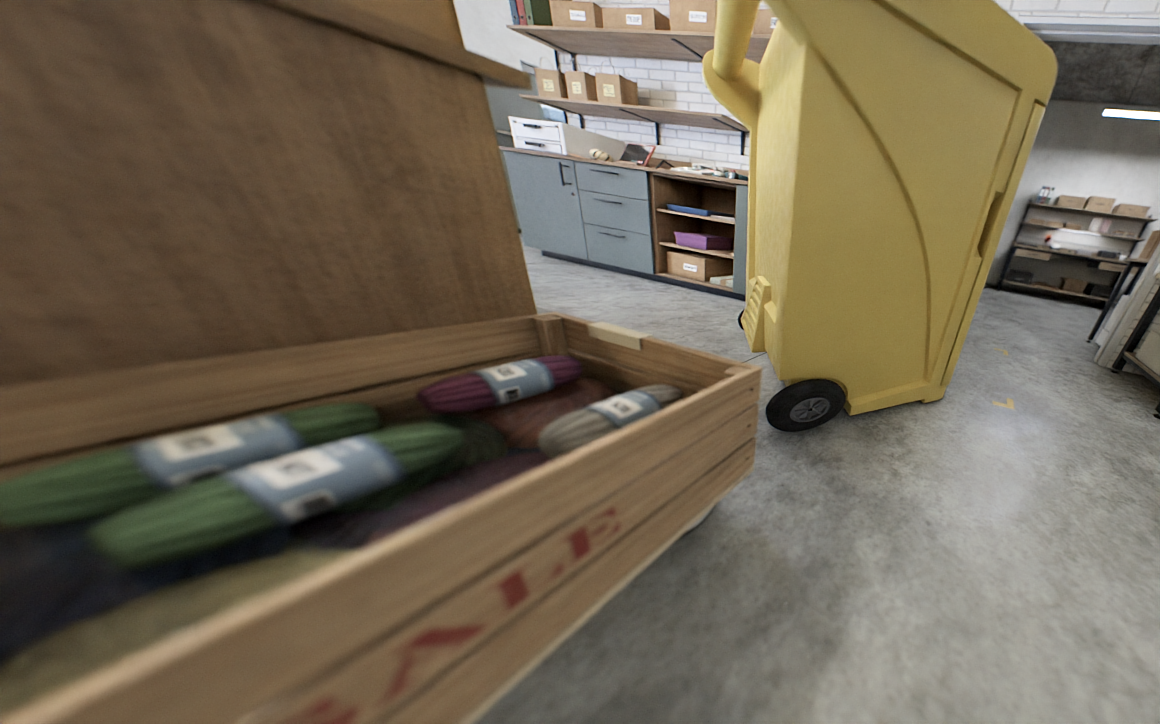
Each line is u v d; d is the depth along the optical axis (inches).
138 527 8.00
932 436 34.62
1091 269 181.05
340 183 14.63
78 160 10.47
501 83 18.05
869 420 35.68
